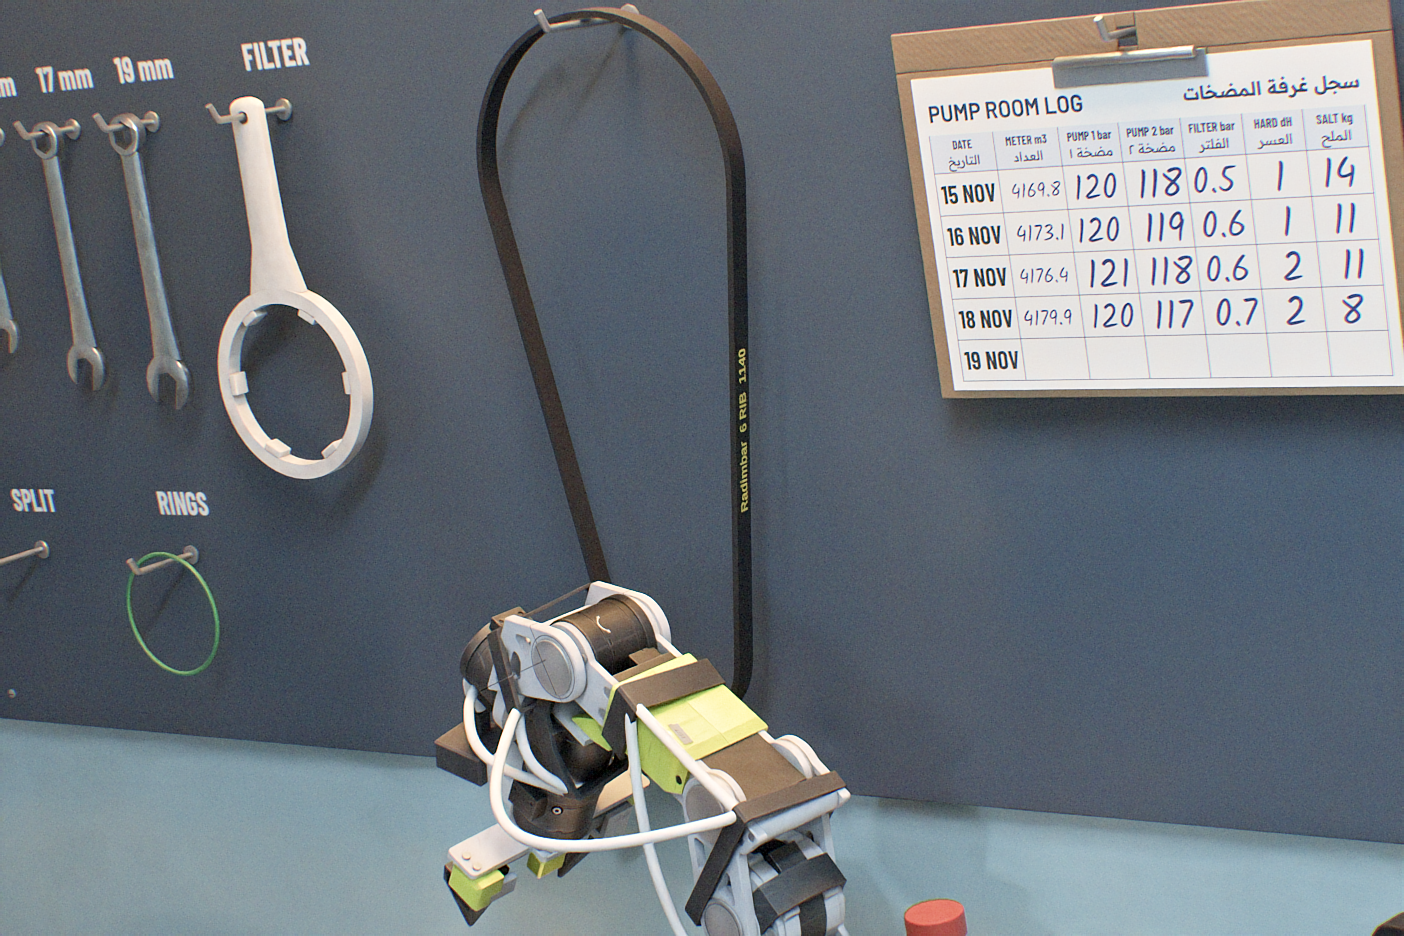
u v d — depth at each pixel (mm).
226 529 2260
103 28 2176
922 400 1841
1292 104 1594
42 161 2259
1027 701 1862
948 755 1912
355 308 2108
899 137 1793
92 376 2299
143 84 2168
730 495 1955
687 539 1988
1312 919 1808
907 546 1881
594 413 2004
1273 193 1616
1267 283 1634
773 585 1956
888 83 1786
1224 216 1638
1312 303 1622
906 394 1846
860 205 1824
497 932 2244
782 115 1839
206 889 2437
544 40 1933
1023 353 1742
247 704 2306
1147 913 1880
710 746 1741
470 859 1871
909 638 1902
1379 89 1564
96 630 2389
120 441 2303
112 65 2182
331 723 2255
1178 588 1771
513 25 1945
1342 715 1730
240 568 2264
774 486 1931
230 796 2383
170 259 2207
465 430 2080
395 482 2137
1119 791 1840
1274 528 1720
